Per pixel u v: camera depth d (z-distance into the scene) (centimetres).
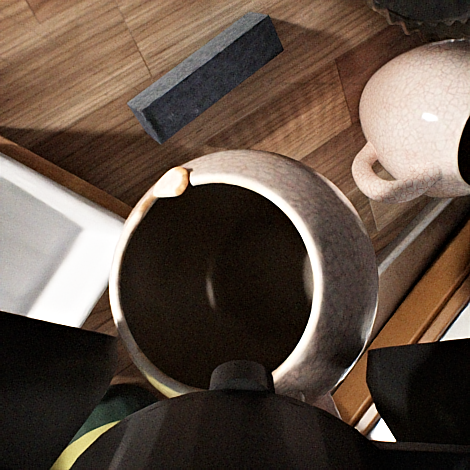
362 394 42.8
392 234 40.7
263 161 16.1
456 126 27.0
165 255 21.1
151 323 20.0
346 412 43.1
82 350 14.5
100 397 15.9
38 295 26.3
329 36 31.1
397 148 29.3
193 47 27.6
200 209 21.2
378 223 39.5
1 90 24.3
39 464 12.6
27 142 25.8
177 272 21.8
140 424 6.9
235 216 22.3
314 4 29.8
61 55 24.9
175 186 15.8
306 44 30.6
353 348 15.7
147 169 29.2
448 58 27.7
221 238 22.9
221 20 27.8
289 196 14.8
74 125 26.5
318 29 30.6
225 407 6.8
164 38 26.8
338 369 15.7
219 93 27.1
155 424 6.7
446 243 43.3
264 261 22.7
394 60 31.1
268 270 22.6
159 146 29.0
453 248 42.7
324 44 31.2
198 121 29.5
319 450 6.1
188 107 26.7
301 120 32.6
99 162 27.8
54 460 13.3
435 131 27.5
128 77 26.7
